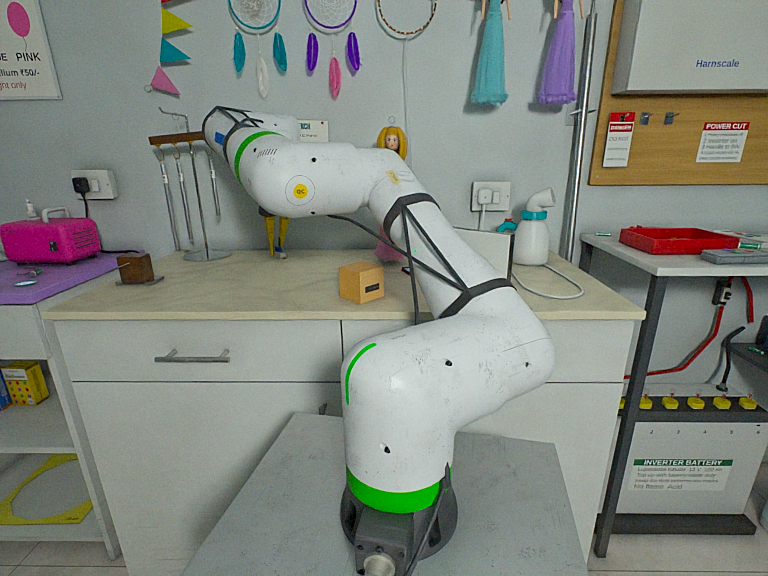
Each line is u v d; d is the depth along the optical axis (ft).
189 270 3.653
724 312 4.613
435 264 2.018
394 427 1.410
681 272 3.050
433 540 1.640
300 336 2.804
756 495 4.759
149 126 4.054
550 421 3.002
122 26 3.776
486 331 1.645
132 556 3.502
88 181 4.120
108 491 3.273
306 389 2.941
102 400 2.994
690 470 4.183
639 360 3.332
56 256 3.754
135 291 3.106
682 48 3.454
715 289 4.508
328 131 4.047
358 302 2.833
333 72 3.711
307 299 2.915
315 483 1.957
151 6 3.721
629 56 3.529
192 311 2.708
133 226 4.383
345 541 1.665
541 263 3.724
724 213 4.255
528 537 1.677
